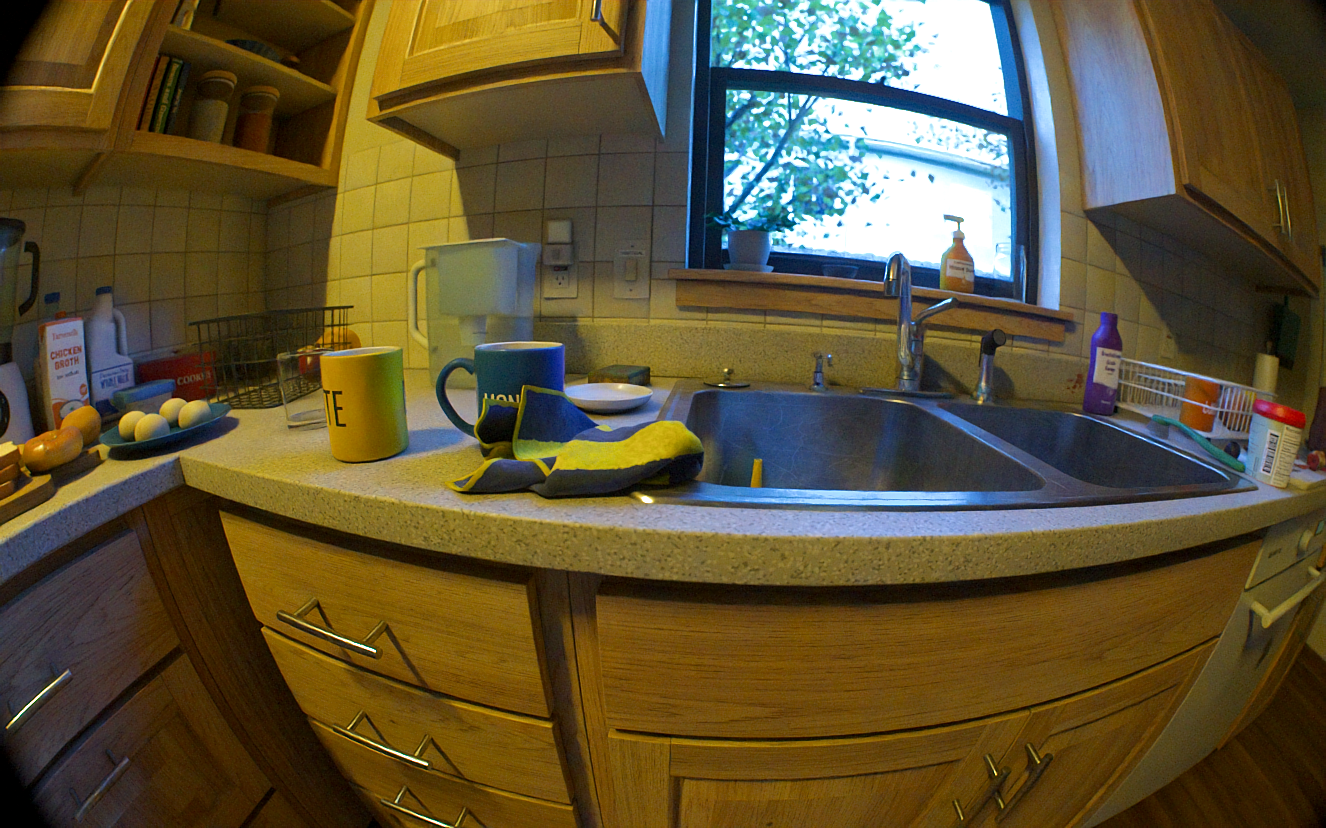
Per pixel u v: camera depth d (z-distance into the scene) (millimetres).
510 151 814
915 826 386
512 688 346
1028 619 303
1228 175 400
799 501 322
